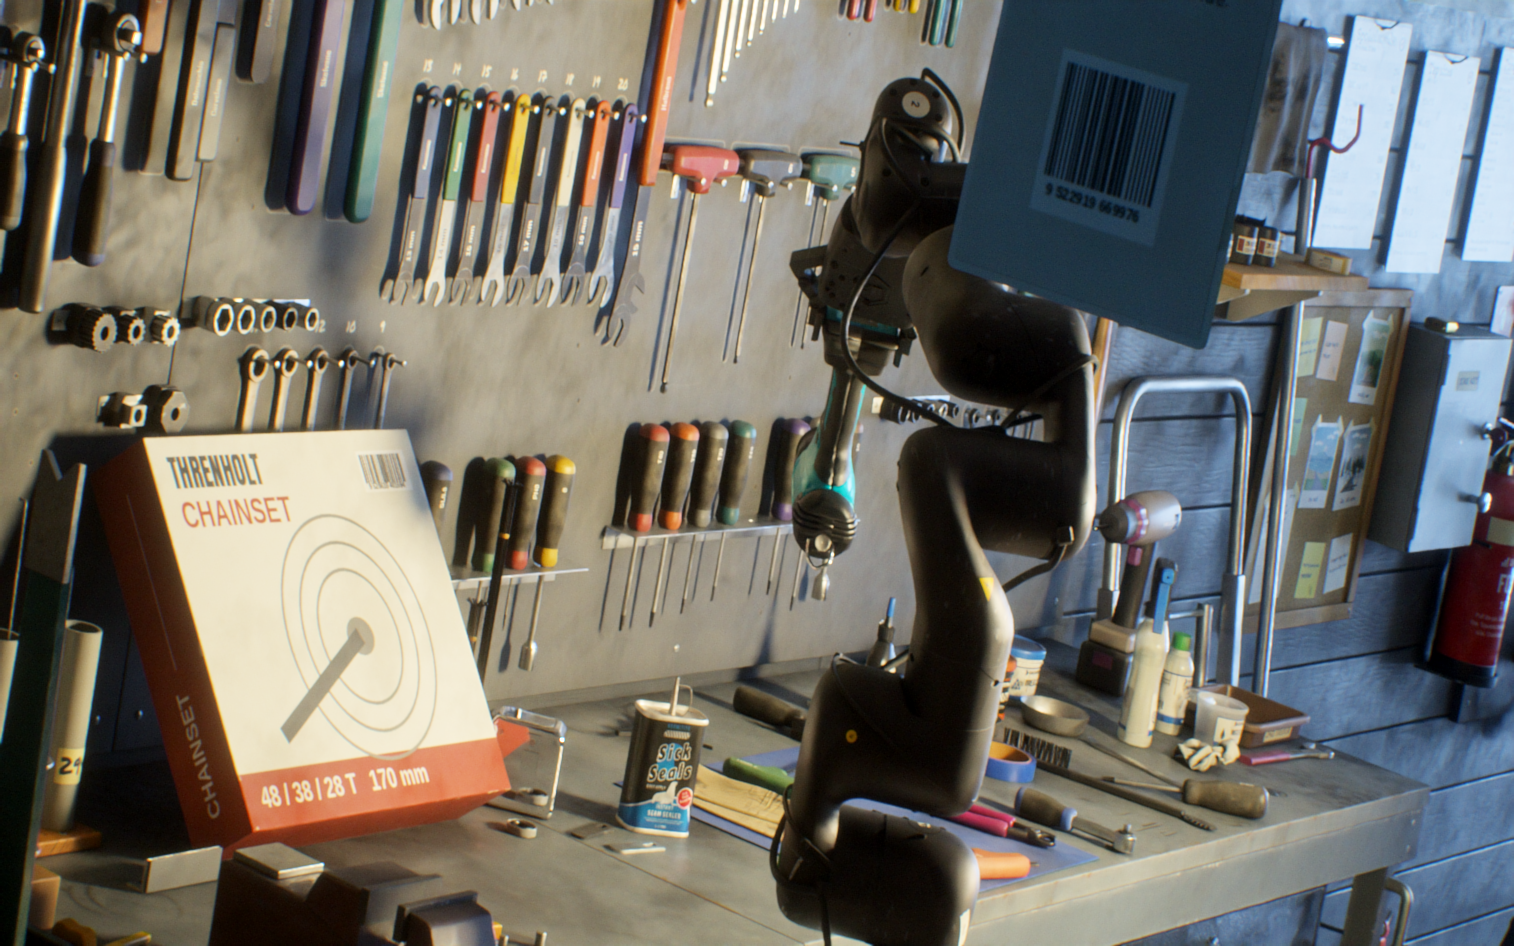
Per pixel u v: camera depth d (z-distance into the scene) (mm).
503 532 4110
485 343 4146
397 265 3989
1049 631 5441
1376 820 4996
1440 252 6273
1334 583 6213
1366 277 5656
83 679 3530
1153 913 4486
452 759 3830
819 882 3313
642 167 4286
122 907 3435
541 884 3792
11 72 3462
